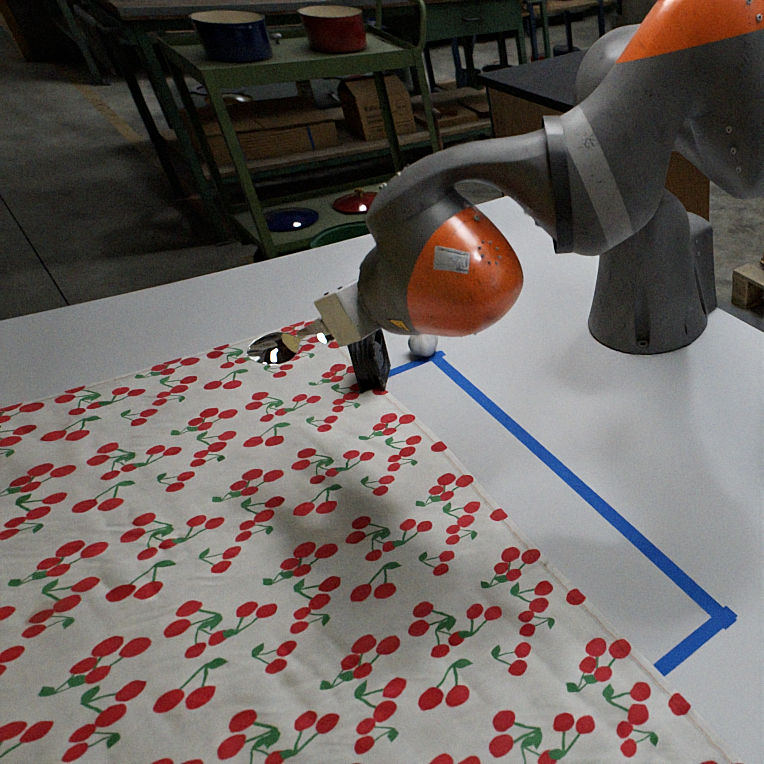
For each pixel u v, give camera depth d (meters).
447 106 4.608
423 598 0.931
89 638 0.902
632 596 0.931
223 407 1.242
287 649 0.879
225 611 0.924
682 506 1.057
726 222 4.140
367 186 3.745
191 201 4.227
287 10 3.644
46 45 6.071
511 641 0.880
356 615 0.914
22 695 0.850
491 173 0.824
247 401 1.255
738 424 1.206
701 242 1.425
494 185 0.844
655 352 1.371
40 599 0.948
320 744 0.790
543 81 2.776
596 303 1.404
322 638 0.889
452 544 1.001
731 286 3.549
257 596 0.940
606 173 0.821
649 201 0.865
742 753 0.773
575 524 1.030
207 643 0.890
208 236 3.899
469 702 0.820
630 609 0.915
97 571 0.978
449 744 0.784
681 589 0.939
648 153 0.833
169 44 3.118
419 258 0.805
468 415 1.228
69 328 1.423
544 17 4.489
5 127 4.937
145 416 1.223
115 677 0.861
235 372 1.320
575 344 1.402
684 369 1.334
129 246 3.779
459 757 0.773
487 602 0.925
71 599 0.946
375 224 0.814
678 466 1.125
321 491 1.085
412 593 0.938
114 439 1.178
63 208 4.082
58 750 0.801
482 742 0.784
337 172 4.654
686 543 1.000
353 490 1.086
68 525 1.041
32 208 4.063
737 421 1.213
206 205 3.744
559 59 3.030
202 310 1.484
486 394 1.274
